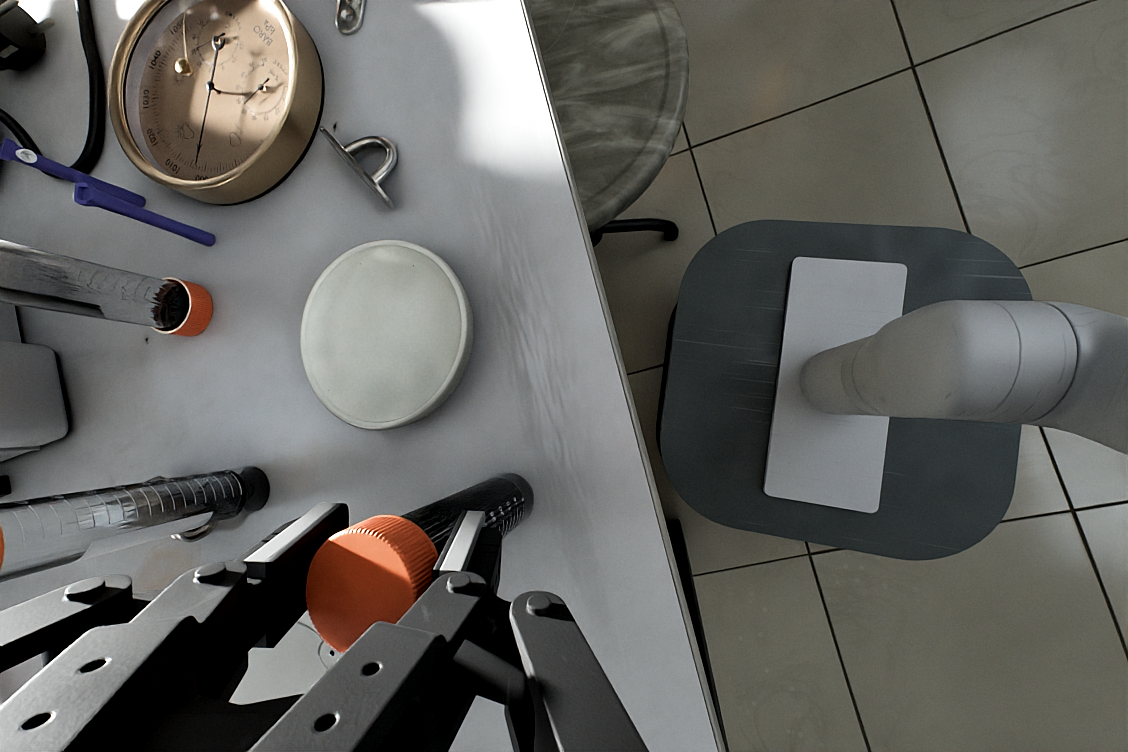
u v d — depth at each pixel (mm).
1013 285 585
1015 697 814
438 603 90
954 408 315
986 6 873
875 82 906
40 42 305
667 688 210
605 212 481
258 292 266
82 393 289
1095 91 832
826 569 881
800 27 939
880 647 857
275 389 261
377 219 252
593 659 78
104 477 282
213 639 91
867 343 441
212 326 272
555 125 234
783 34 945
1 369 264
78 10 295
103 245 291
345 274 237
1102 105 829
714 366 655
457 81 246
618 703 69
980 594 830
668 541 226
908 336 354
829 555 881
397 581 111
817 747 871
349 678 64
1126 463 797
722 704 908
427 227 246
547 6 503
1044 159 842
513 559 227
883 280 606
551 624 86
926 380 326
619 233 996
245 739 61
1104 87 830
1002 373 293
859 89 911
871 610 863
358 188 256
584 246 228
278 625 106
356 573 113
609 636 216
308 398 256
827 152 917
